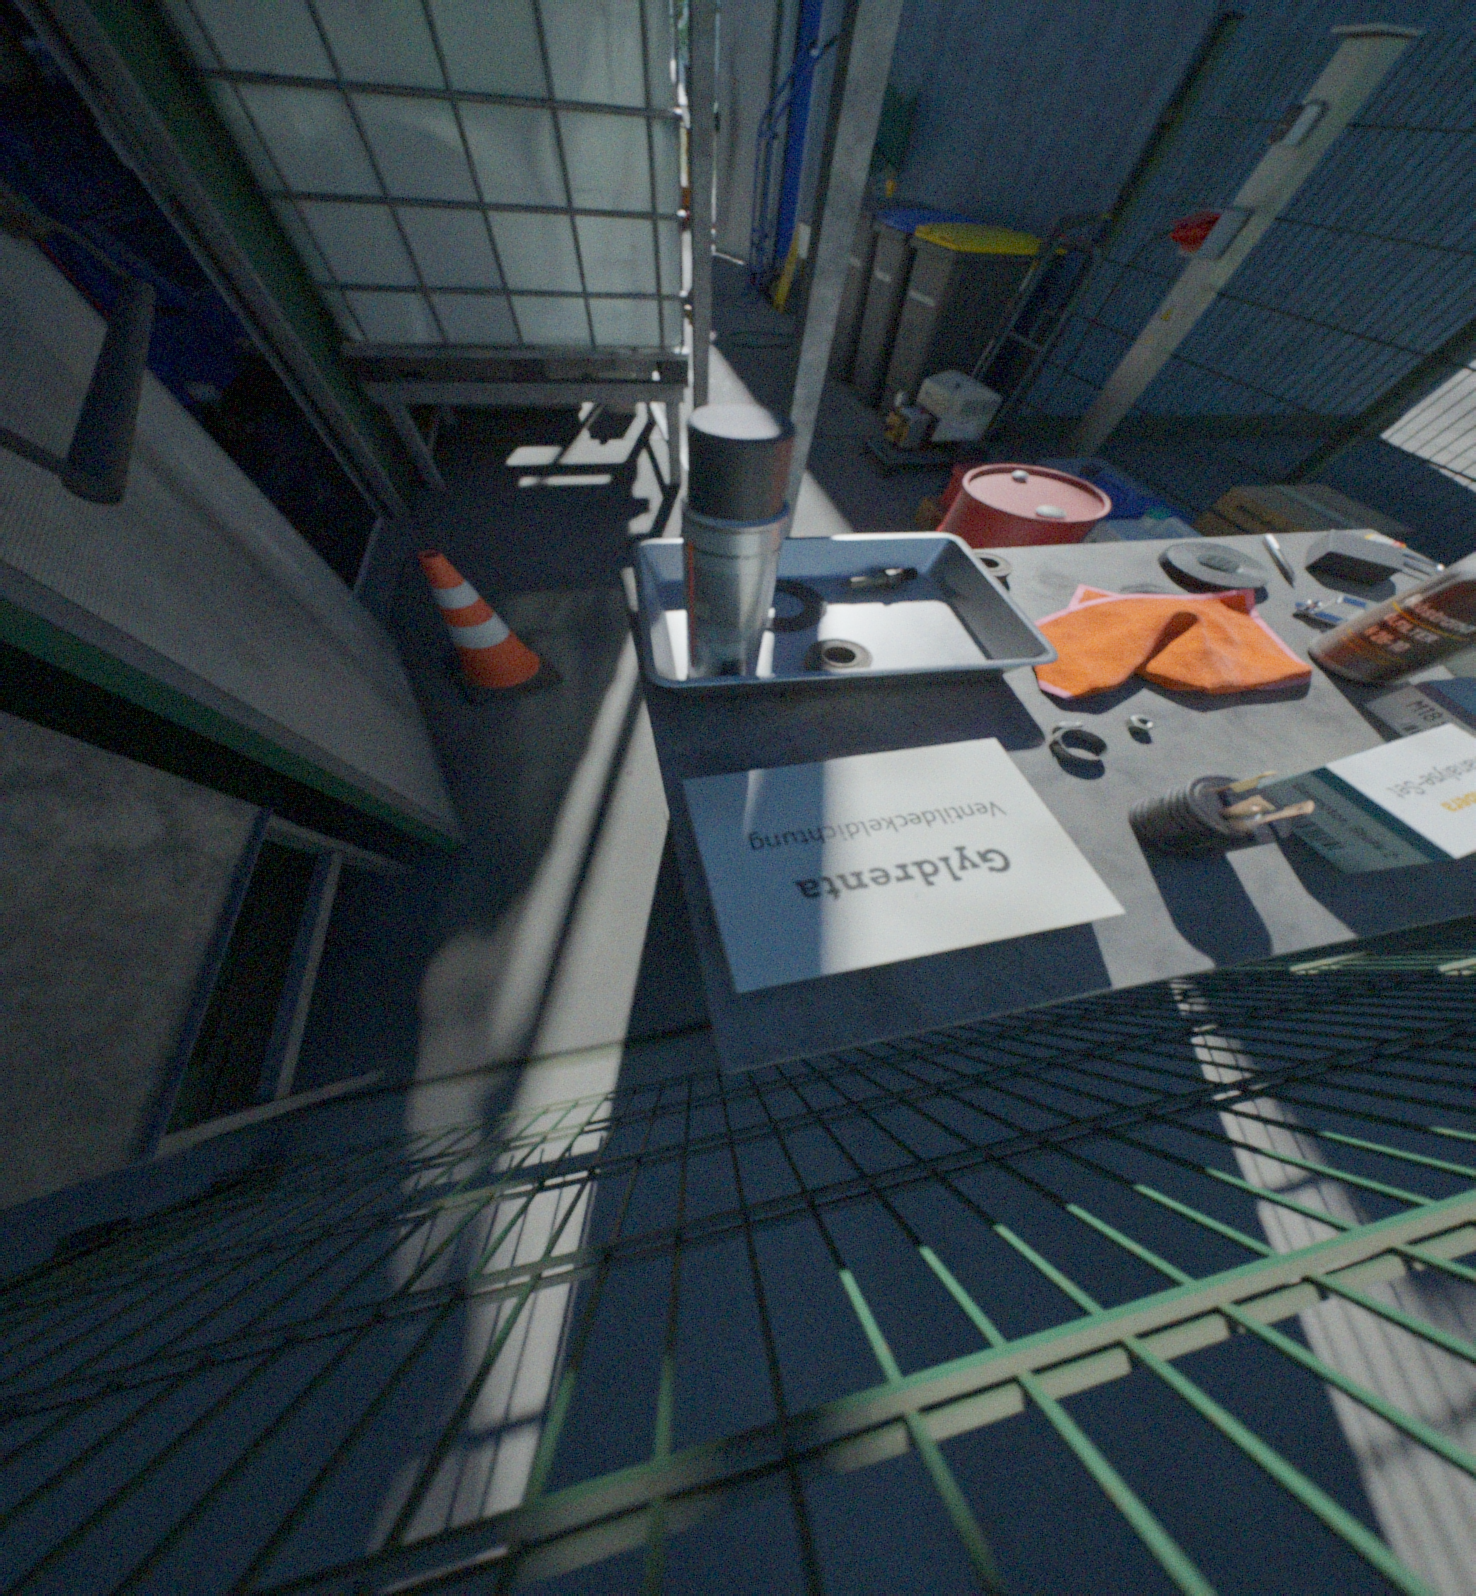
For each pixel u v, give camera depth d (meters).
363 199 1.378
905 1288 0.781
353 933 1.054
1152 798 0.372
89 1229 0.593
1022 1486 0.673
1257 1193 0.289
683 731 0.413
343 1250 0.430
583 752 1.376
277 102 1.222
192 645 0.575
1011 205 2.438
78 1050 0.449
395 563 1.847
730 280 5.122
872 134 0.701
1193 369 2.707
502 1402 0.691
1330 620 0.555
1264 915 0.343
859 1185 0.376
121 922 0.504
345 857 0.919
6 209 0.636
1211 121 1.831
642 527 2.107
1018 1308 0.775
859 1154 0.878
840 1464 0.186
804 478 2.473
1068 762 0.416
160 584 0.578
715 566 0.304
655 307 1.720
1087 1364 0.205
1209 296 1.742
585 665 1.583
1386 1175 0.903
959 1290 0.253
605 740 1.405
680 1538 0.634
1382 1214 0.869
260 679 0.677
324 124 1.263
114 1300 0.727
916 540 0.538
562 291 1.632
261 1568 0.180
